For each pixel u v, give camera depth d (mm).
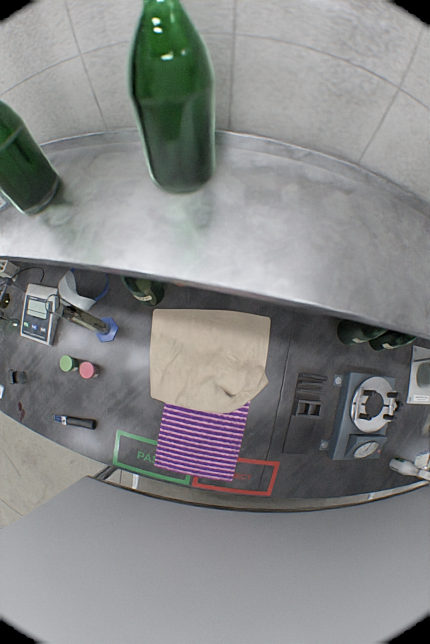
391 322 266
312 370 745
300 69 162
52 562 214
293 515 636
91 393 732
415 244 290
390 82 118
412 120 155
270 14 83
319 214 295
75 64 152
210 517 609
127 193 303
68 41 98
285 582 286
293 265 280
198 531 518
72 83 190
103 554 319
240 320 773
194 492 1457
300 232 289
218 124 288
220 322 774
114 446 697
